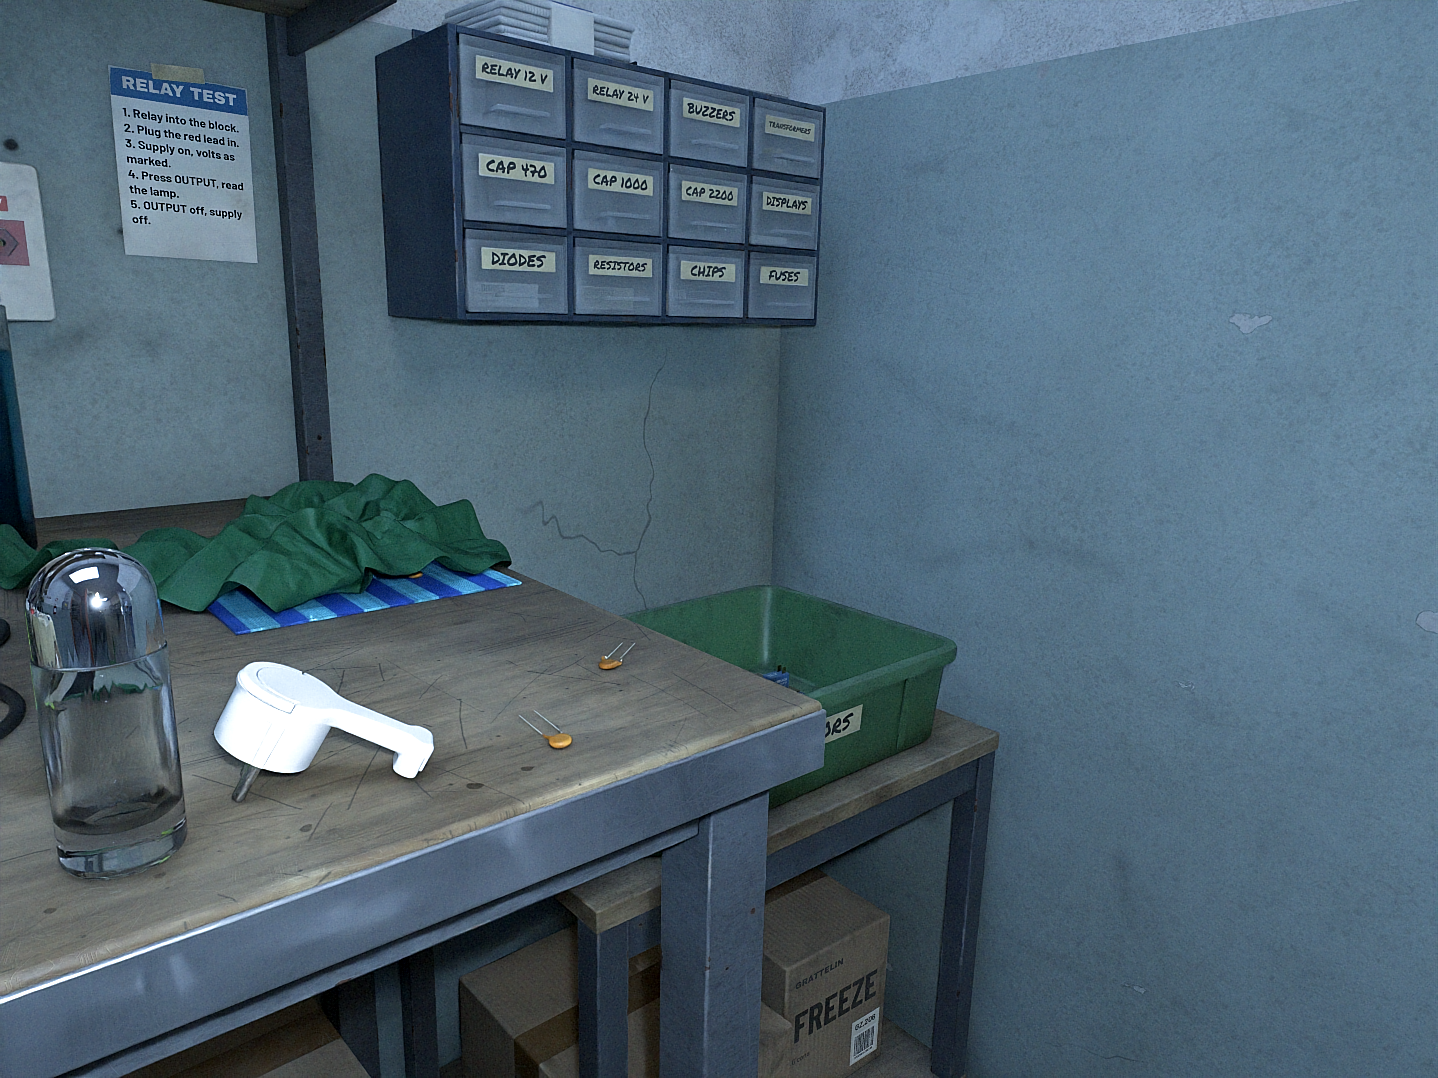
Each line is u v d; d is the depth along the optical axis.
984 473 1.112
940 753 1.037
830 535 1.309
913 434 1.181
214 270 0.868
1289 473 0.870
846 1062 1.178
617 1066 0.798
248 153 0.867
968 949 1.144
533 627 0.568
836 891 1.221
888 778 0.978
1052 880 1.114
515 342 1.074
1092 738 1.052
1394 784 0.839
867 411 1.231
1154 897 1.021
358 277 0.951
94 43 0.782
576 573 1.185
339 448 0.970
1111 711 1.031
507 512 1.107
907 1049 1.234
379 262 0.961
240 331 0.891
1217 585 0.930
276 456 0.933
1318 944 0.903
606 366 1.157
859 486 1.258
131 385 0.843
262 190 0.881
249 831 0.342
